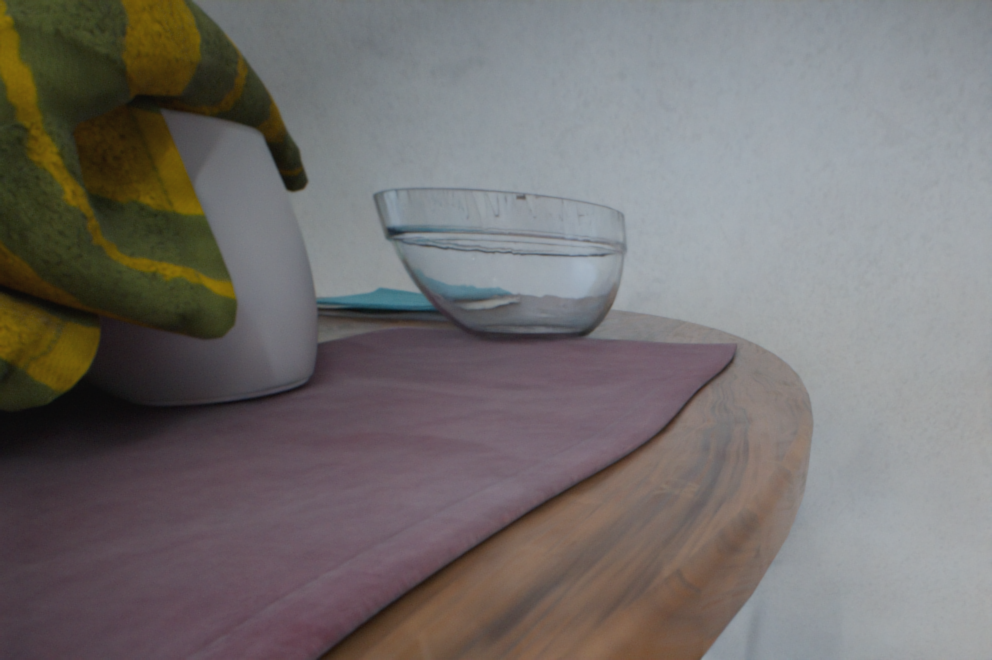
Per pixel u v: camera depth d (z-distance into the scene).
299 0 0.478
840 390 0.557
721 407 0.206
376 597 0.088
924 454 0.574
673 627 0.103
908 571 0.672
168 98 0.145
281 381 0.198
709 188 0.480
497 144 0.505
